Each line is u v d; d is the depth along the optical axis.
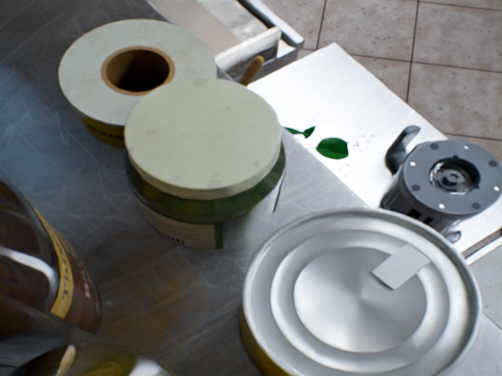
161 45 0.441
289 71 1.188
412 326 0.301
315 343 0.297
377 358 0.294
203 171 0.314
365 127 1.143
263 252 0.312
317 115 1.151
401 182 0.959
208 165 0.315
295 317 0.301
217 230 0.367
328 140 1.002
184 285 0.418
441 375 0.288
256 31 1.243
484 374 0.399
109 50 0.438
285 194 0.446
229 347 0.403
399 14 2.350
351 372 0.291
